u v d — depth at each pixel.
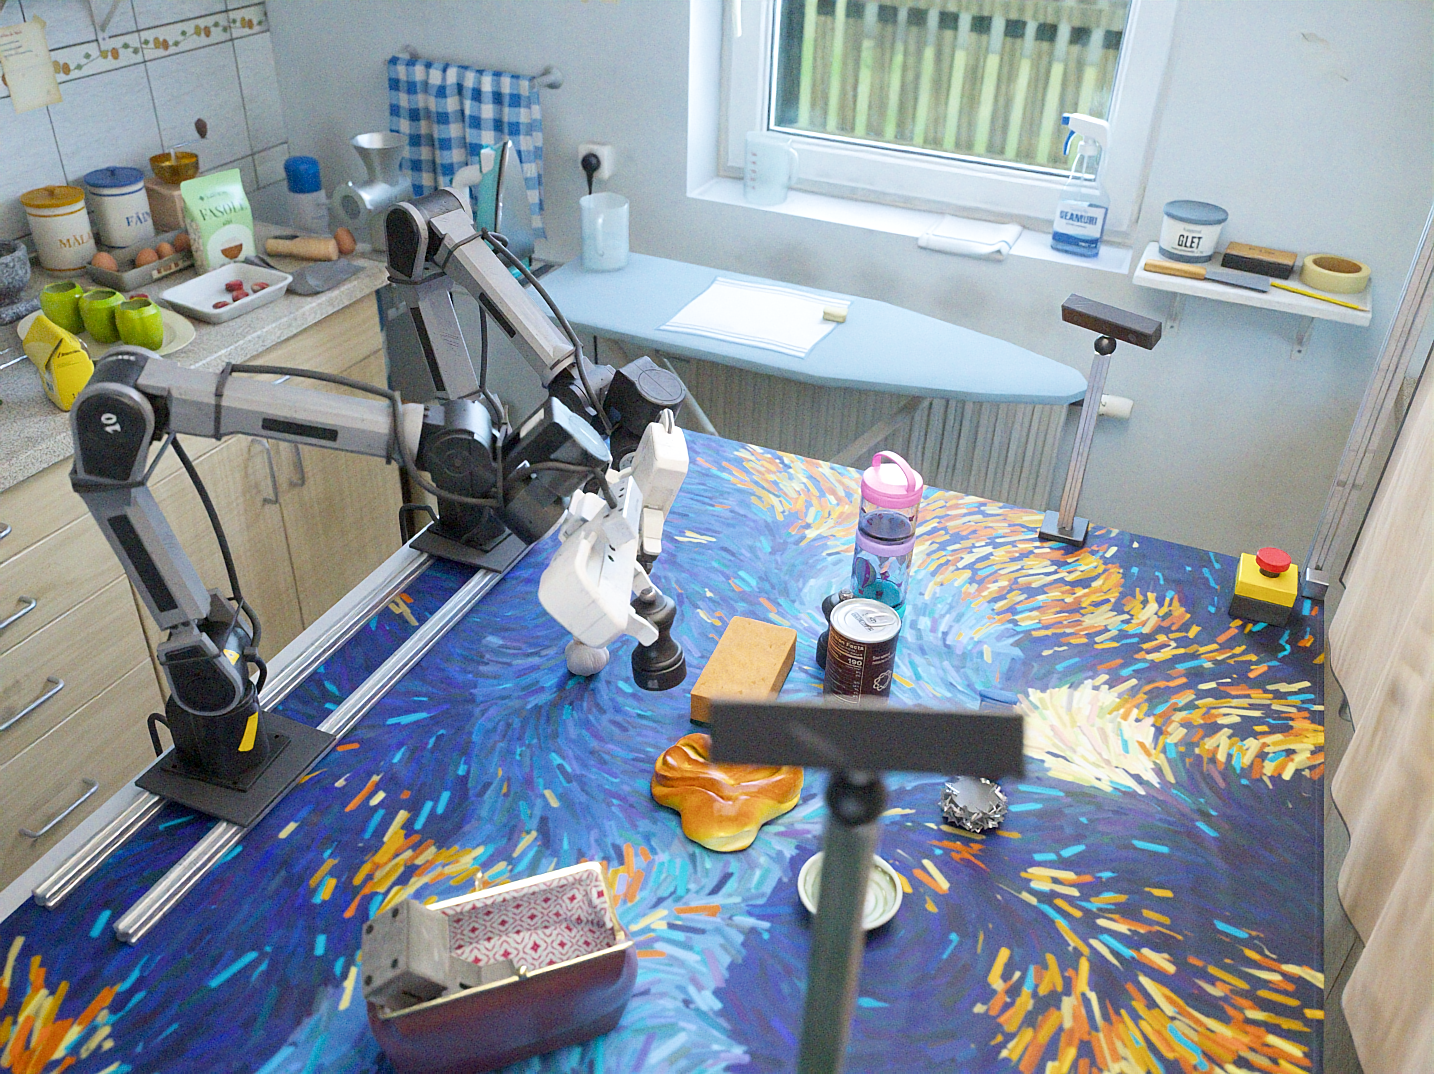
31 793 1.988
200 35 2.603
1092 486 2.499
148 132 2.545
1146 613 1.546
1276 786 1.295
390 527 2.729
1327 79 1.976
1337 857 1.801
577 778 1.271
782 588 1.565
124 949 1.079
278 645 2.473
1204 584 1.603
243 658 1.174
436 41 2.616
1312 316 1.985
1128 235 2.381
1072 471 1.636
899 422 2.210
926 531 1.688
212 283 2.266
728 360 2.099
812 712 0.471
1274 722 1.380
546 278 2.342
